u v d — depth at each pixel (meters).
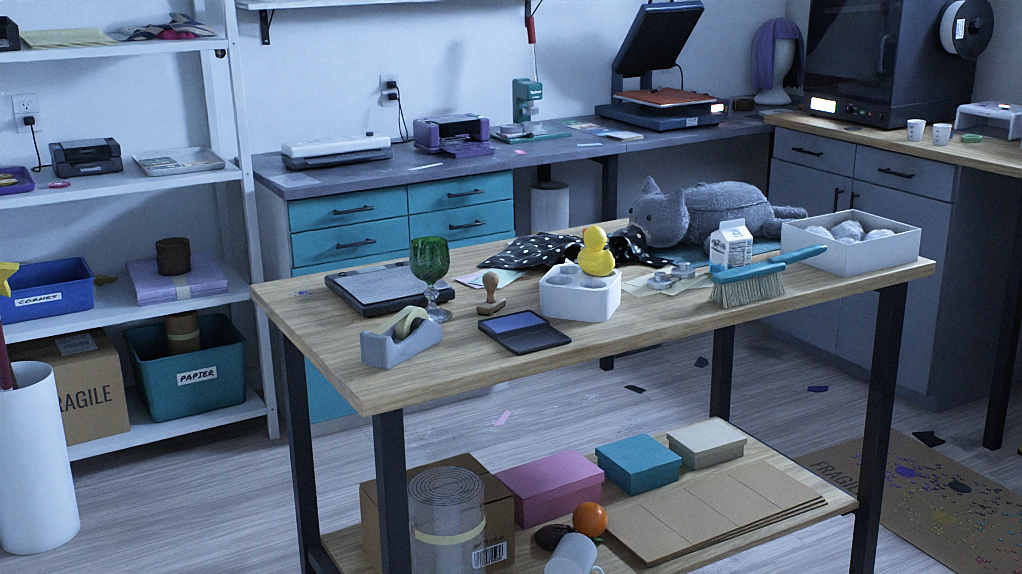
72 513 2.795
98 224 3.260
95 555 2.727
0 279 2.386
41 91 3.071
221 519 2.880
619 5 3.986
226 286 3.126
